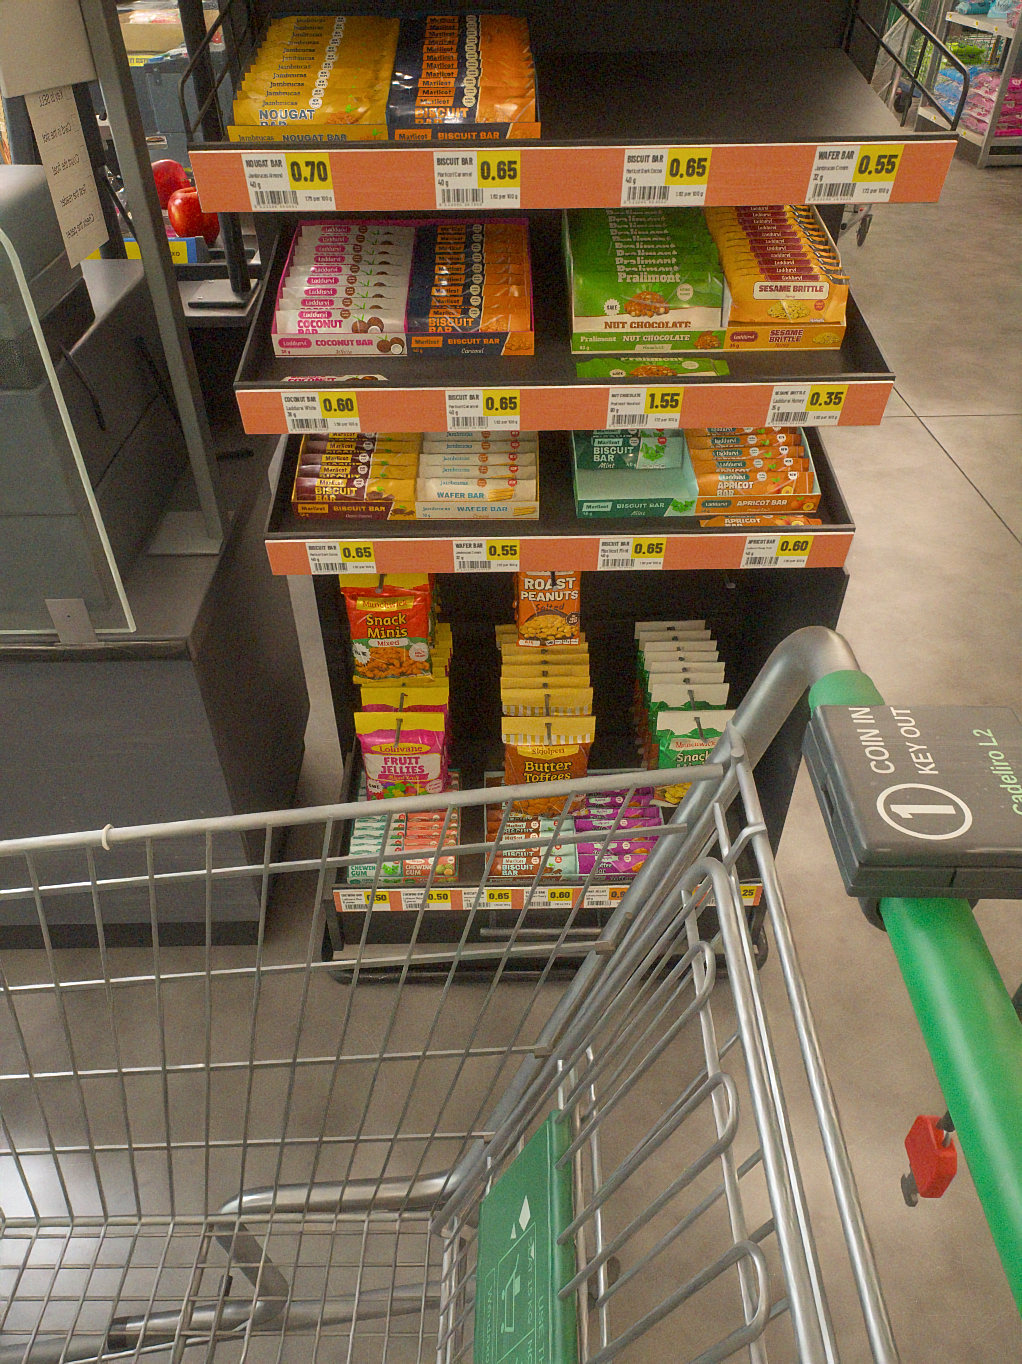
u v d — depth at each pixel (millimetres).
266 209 791
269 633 1523
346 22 967
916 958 332
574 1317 493
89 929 1503
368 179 775
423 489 1051
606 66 979
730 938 429
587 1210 491
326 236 1078
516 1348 531
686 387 885
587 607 1471
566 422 911
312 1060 682
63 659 1046
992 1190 276
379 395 887
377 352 976
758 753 530
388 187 779
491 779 1516
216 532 1177
